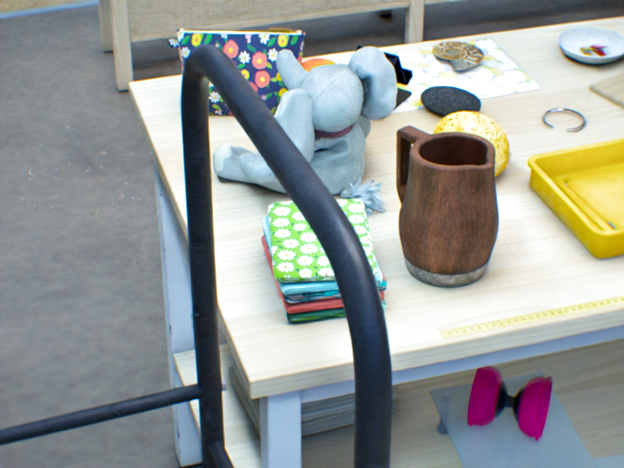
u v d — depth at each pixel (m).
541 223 1.935
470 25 4.352
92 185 3.555
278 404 1.722
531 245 1.890
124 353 2.982
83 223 3.407
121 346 3.002
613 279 1.823
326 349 1.701
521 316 1.756
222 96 1.274
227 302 1.782
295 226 1.798
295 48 2.142
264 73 2.150
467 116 2.004
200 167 1.471
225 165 2.004
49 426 1.585
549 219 1.944
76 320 3.079
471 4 4.485
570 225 1.908
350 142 1.959
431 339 1.718
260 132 1.196
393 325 1.741
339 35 4.288
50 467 2.684
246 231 1.918
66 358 2.967
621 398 2.411
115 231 3.377
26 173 3.605
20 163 3.648
